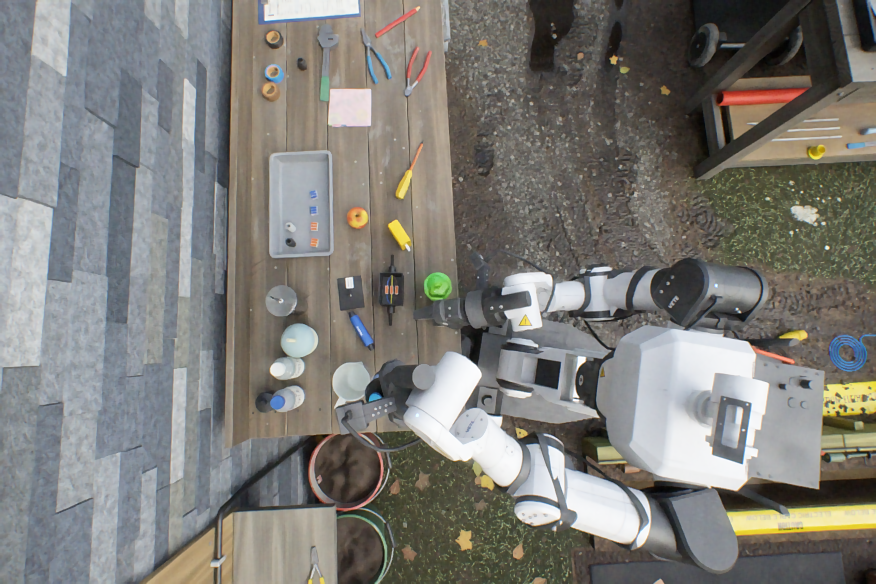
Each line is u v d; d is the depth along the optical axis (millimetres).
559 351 1159
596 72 2165
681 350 682
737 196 2071
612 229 2050
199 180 1040
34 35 618
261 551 1073
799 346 1970
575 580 1843
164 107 914
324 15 1232
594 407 981
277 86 1186
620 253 2034
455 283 1126
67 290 654
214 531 995
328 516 1084
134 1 841
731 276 698
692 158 2099
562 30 2199
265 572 1066
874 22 1282
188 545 906
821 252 2031
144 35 866
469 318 882
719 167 1940
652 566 1844
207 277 1058
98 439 698
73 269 669
